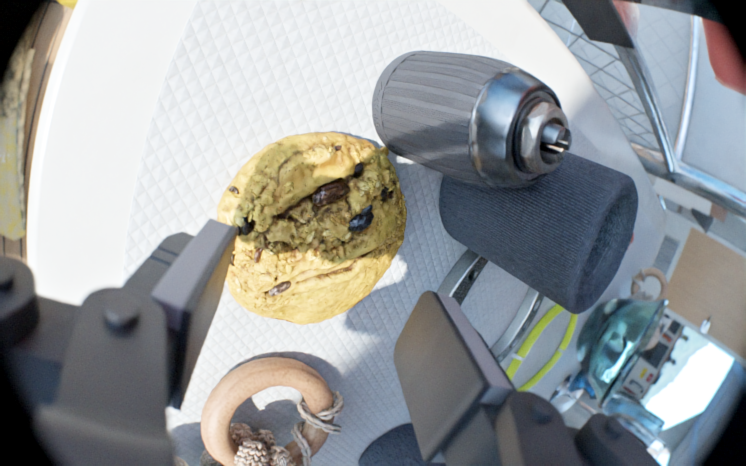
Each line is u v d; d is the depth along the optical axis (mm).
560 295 122
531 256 128
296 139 115
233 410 131
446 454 58
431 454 60
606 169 119
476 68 95
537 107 89
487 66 95
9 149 394
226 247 65
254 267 116
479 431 53
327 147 115
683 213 4015
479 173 101
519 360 288
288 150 112
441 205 167
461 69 98
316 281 131
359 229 127
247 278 119
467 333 72
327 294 140
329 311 152
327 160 112
